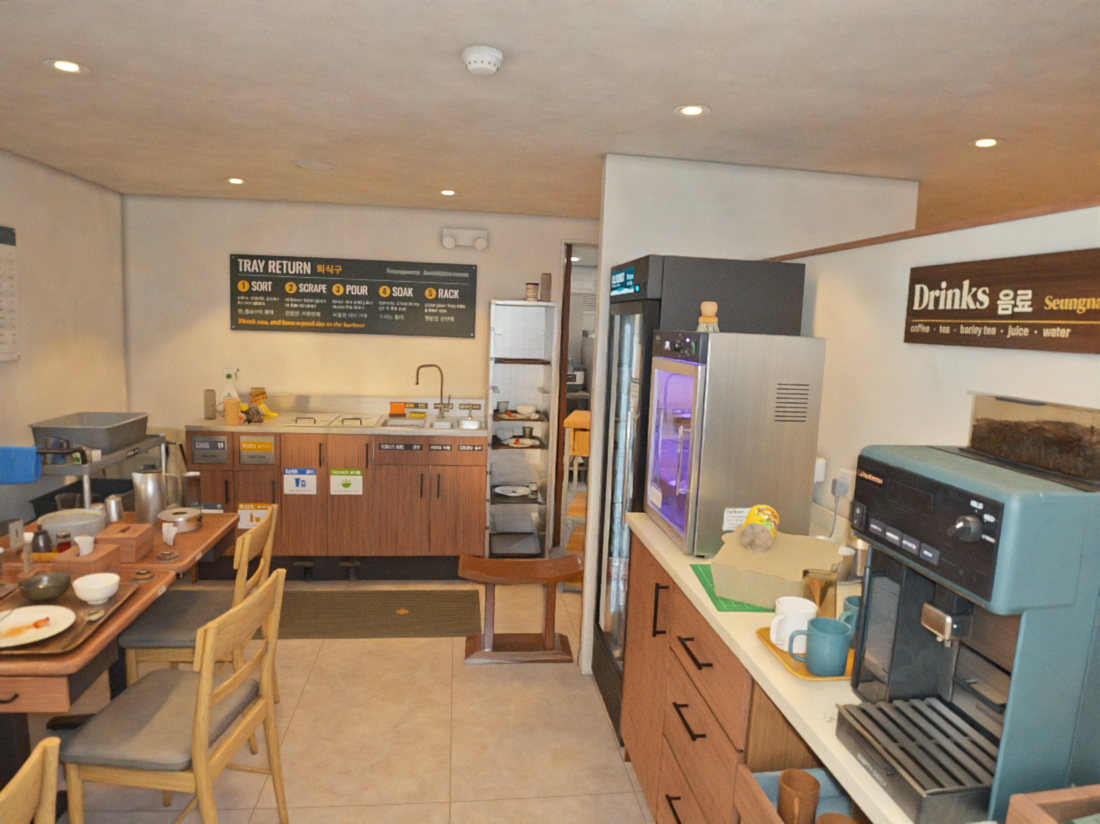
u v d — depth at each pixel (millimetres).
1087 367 1263
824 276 2237
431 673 2937
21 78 1962
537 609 3654
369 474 3808
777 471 1825
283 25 1585
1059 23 1374
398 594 3756
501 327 4324
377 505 3836
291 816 2033
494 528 4124
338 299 4233
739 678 1397
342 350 4290
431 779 2243
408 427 4166
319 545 3820
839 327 2142
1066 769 838
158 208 4033
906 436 1803
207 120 2404
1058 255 1318
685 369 1863
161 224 4047
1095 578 804
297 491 3765
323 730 2483
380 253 4246
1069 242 1305
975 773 863
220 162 3090
